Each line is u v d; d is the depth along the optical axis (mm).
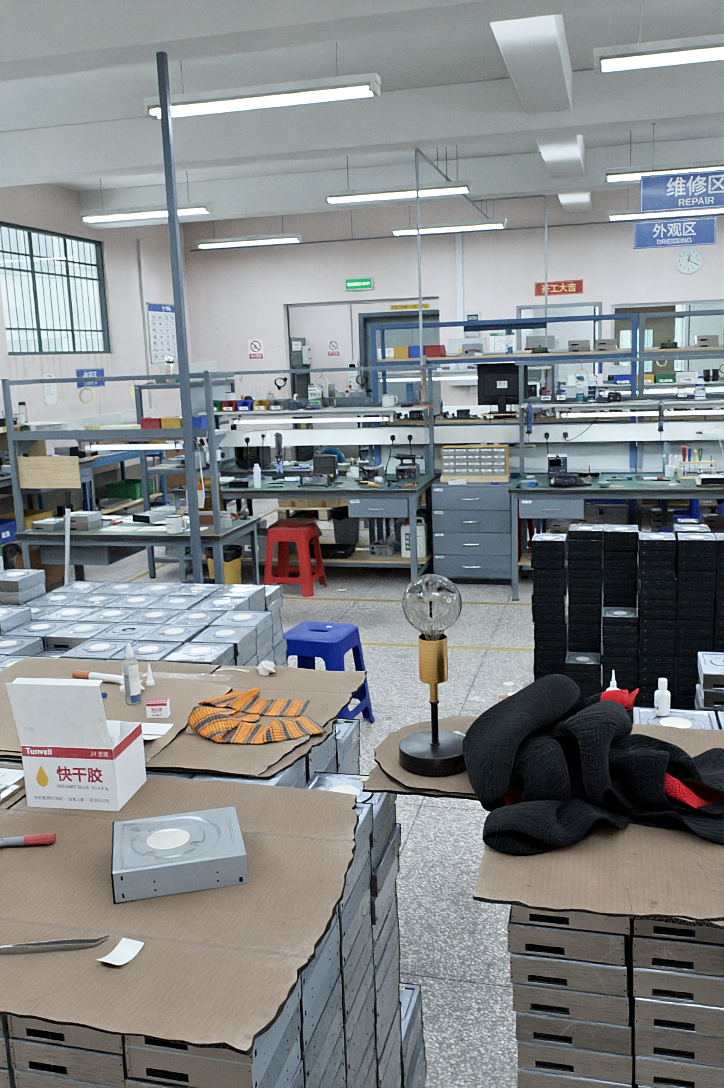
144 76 6188
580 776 1413
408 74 6368
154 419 5091
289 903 1229
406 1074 1815
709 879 1236
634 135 8499
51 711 1472
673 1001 1221
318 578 7432
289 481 7201
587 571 4368
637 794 1399
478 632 5855
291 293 12473
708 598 4079
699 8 5315
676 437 6804
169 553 7707
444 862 3239
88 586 3623
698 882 1230
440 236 11885
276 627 3694
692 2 5217
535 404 6779
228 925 1188
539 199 11526
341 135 6871
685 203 6547
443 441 7211
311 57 5926
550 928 1241
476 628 5940
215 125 7076
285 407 7328
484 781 1408
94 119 7229
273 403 7363
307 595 6873
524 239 11653
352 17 4233
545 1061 1281
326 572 7626
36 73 4868
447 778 1557
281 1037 1118
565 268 11601
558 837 1320
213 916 1207
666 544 4075
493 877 1263
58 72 4865
